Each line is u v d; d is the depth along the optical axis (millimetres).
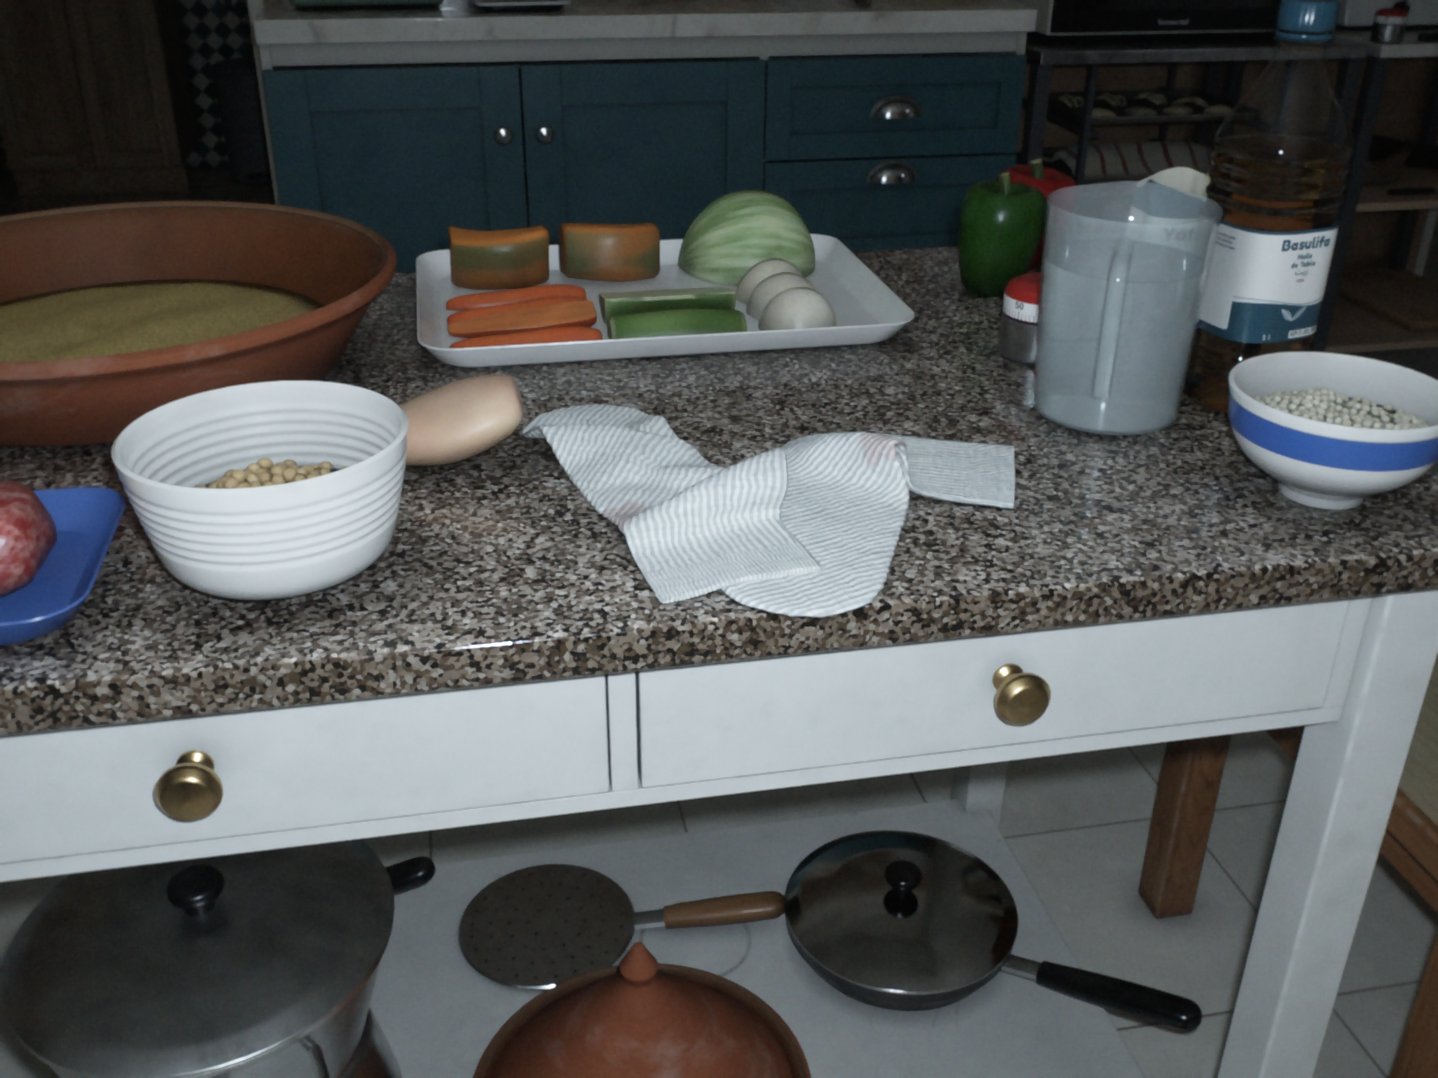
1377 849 948
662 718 791
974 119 2644
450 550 790
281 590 702
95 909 1034
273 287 1162
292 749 750
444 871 1536
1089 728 860
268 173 4992
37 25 4534
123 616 721
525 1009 1279
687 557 777
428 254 1261
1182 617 834
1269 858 1766
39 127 4674
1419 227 3608
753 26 2453
